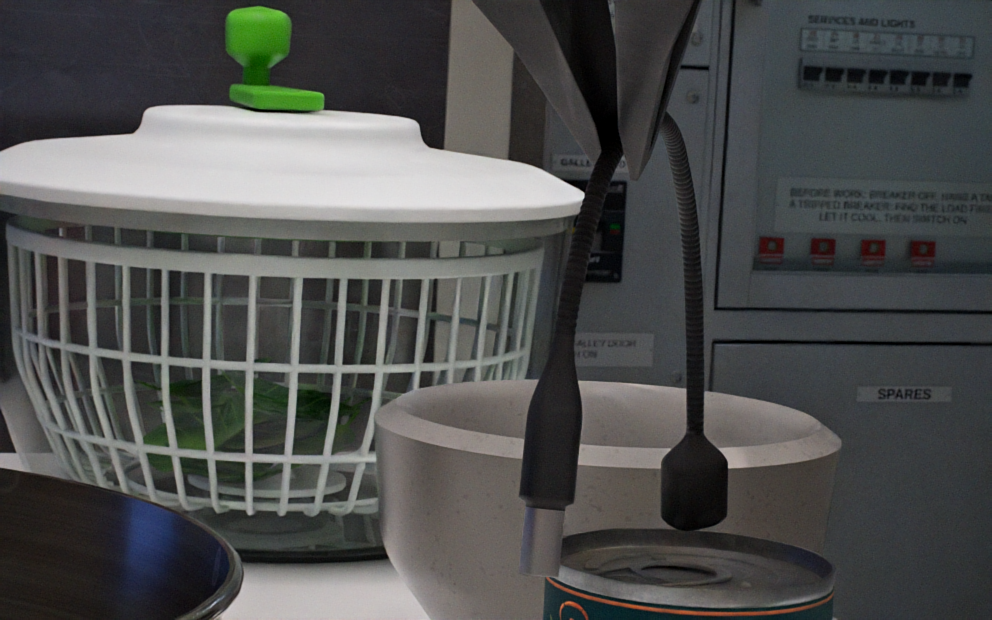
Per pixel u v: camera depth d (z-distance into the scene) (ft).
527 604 2.612
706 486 1.990
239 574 1.735
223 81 8.021
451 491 2.626
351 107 8.157
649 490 2.565
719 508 2.003
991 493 13.351
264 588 3.295
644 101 1.673
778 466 2.620
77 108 7.893
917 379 13.137
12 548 2.045
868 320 13.021
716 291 12.755
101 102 7.913
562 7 1.659
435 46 8.217
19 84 7.830
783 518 2.644
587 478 2.562
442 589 2.672
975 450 13.290
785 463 2.627
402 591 3.318
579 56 1.684
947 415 13.215
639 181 12.538
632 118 1.690
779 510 2.637
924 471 13.215
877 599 13.224
